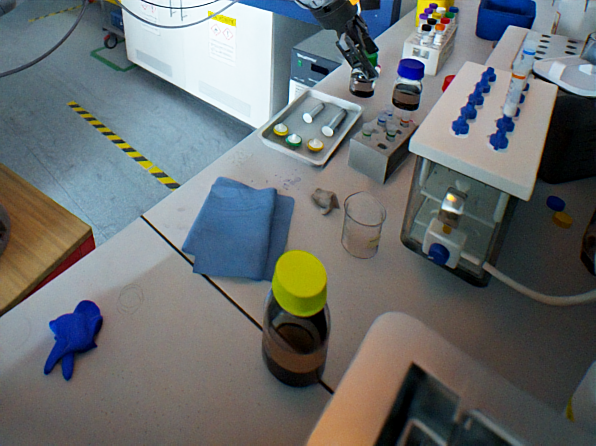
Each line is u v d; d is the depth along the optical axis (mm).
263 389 397
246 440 358
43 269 604
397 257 531
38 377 413
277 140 773
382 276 507
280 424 369
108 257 550
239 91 2084
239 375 410
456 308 462
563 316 442
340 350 428
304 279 371
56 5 4399
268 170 701
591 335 419
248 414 378
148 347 440
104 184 1863
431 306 466
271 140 774
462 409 208
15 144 2160
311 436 204
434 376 227
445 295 478
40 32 3675
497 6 1248
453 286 487
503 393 215
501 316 449
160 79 2764
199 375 412
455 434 207
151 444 358
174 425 371
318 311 363
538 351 410
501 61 835
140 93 2616
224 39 2061
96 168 1967
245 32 1939
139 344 443
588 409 280
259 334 449
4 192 757
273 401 387
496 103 546
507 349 415
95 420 376
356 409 214
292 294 358
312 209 616
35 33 3656
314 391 393
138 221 608
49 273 611
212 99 2270
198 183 678
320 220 596
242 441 358
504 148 452
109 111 2433
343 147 748
